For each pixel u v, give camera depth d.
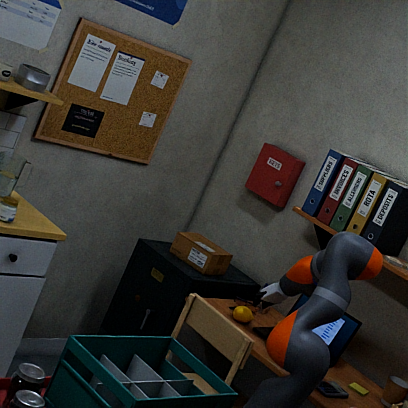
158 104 4.114
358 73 4.100
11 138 3.646
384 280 3.872
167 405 2.144
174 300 3.952
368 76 4.061
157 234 4.562
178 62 4.078
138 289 4.114
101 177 4.108
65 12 3.556
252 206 4.424
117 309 4.193
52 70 3.642
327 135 4.173
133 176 4.248
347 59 4.151
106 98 3.882
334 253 3.110
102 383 2.167
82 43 3.659
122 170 4.179
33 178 3.835
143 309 4.076
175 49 4.055
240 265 4.428
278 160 4.248
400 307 3.804
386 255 3.658
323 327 3.843
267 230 4.341
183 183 4.518
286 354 3.023
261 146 4.434
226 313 3.840
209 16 4.106
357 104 4.082
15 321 3.407
